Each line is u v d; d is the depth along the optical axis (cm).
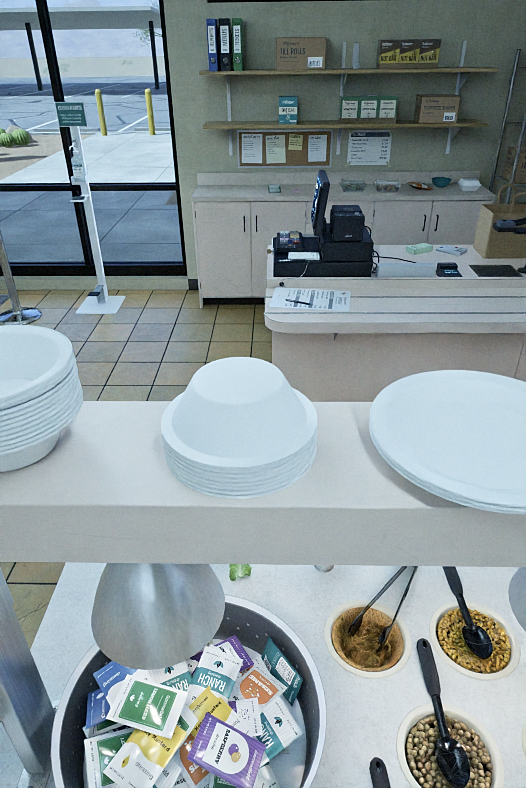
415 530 52.0
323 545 53.4
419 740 89.2
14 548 54.6
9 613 73.7
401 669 98.8
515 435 57.7
